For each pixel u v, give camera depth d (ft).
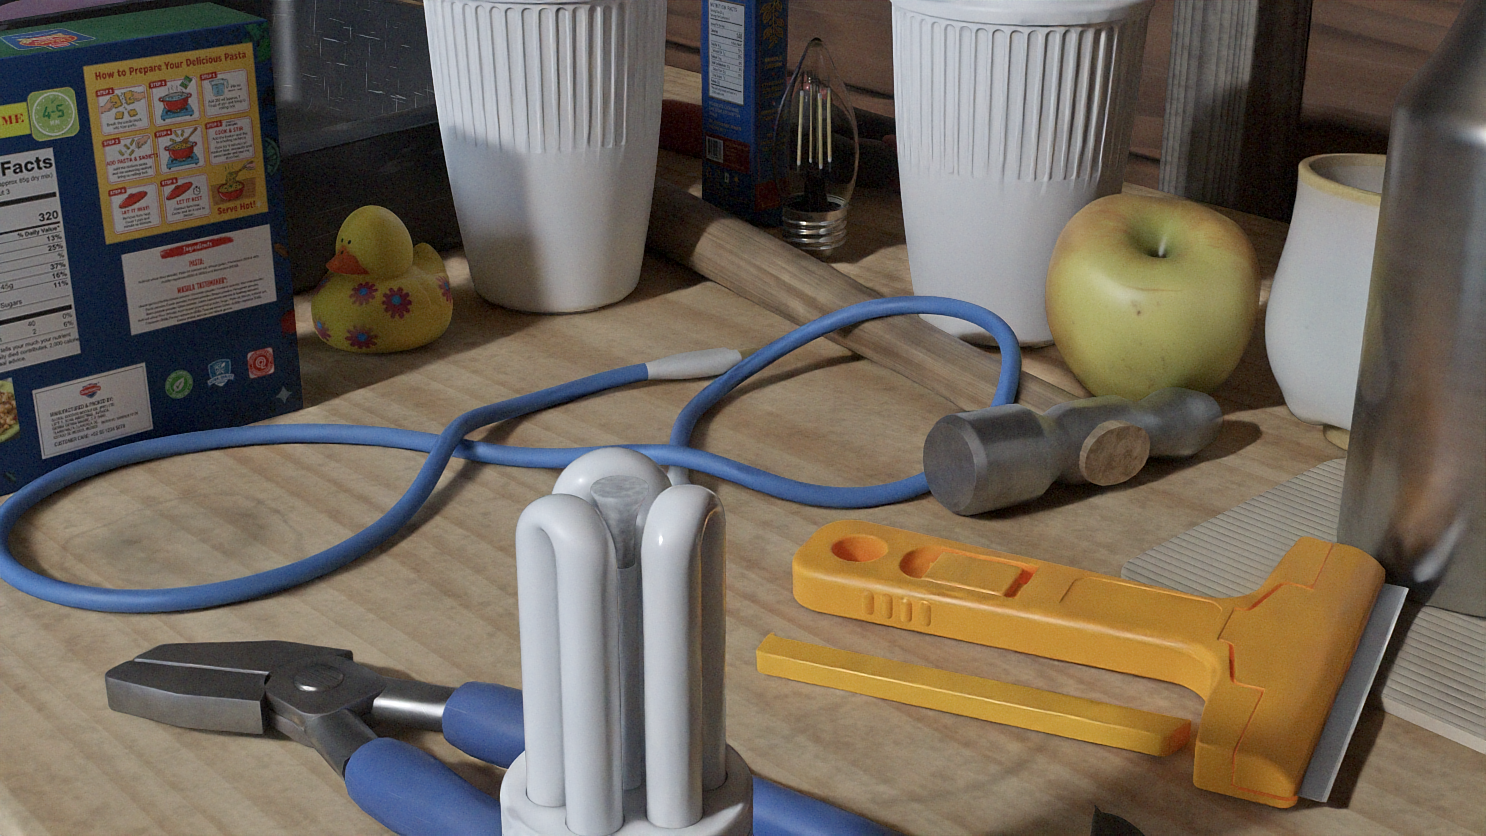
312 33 3.289
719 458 1.893
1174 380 2.041
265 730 1.537
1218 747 1.435
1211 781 1.447
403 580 1.770
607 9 2.248
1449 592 1.684
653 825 1.048
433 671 1.621
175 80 1.924
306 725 1.480
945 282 2.290
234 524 1.875
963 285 2.276
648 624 1.004
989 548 1.834
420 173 2.551
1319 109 2.880
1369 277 1.879
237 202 2.008
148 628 1.687
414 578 1.774
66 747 1.513
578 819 1.037
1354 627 1.606
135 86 1.897
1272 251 2.664
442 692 1.511
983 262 2.249
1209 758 1.440
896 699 1.573
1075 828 1.419
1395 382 1.671
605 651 0.999
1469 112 1.562
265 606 1.724
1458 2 2.679
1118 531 1.868
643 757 1.108
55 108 1.850
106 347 1.956
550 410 2.138
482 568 1.792
